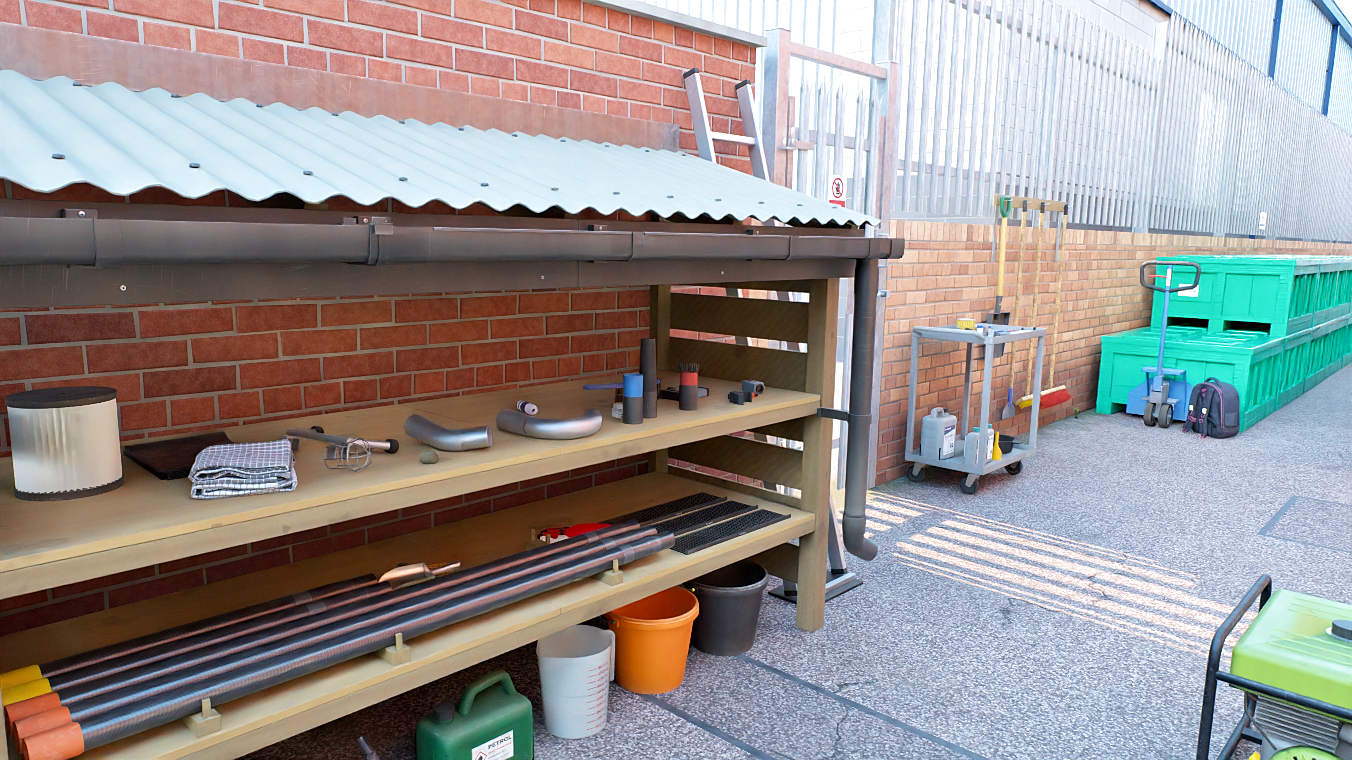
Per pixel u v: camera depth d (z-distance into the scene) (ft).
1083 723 8.058
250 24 7.300
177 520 4.983
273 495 5.486
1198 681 8.873
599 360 10.569
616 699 8.345
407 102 8.343
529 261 6.163
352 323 8.255
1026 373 20.142
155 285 4.487
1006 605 10.665
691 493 10.299
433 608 6.384
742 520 9.300
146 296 4.463
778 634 9.779
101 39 6.528
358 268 5.261
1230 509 14.733
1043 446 19.123
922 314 16.241
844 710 8.215
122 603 7.131
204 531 5.010
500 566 7.297
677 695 8.436
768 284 10.033
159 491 5.532
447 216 5.652
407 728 7.797
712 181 9.110
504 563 7.336
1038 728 7.962
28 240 3.716
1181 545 12.914
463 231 5.234
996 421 19.274
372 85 8.075
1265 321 23.689
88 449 5.407
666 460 11.415
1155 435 20.423
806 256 7.825
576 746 7.564
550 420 7.075
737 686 8.625
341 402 8.287
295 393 7.943
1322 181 46.488
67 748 4.722
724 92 11.600
